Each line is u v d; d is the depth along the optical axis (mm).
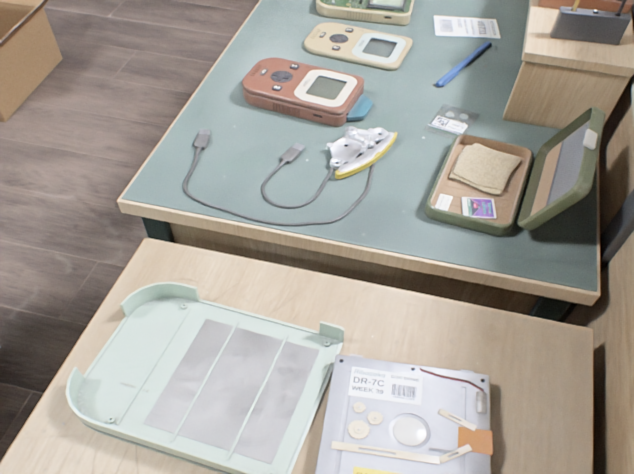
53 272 1537
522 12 996
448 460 500
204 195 707
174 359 574
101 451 519
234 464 512
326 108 775
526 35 746
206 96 830
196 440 524
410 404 533
